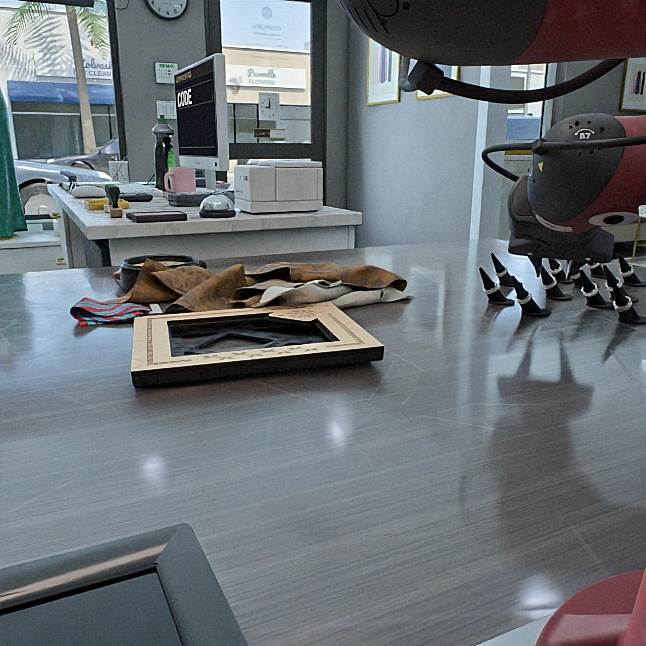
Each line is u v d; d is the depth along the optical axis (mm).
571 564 339
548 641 260
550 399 563
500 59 264
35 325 794
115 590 281
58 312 858
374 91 4512
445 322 813
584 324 805
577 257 781
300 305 809
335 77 4808
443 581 325
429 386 593
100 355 679
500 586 321
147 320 747
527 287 1021
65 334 756
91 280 1067
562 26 234
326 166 4959
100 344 718
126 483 419
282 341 706
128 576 291
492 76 3421
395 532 367
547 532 367
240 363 600
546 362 661
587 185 572
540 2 226
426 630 292
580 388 589
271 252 1464
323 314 763
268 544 355
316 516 382
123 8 4028
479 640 286
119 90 4233
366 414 530
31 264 3663
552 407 545
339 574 330
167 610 269
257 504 395
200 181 2502
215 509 389
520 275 1119
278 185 1473
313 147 4873
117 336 748
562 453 463
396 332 768
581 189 576
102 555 301
